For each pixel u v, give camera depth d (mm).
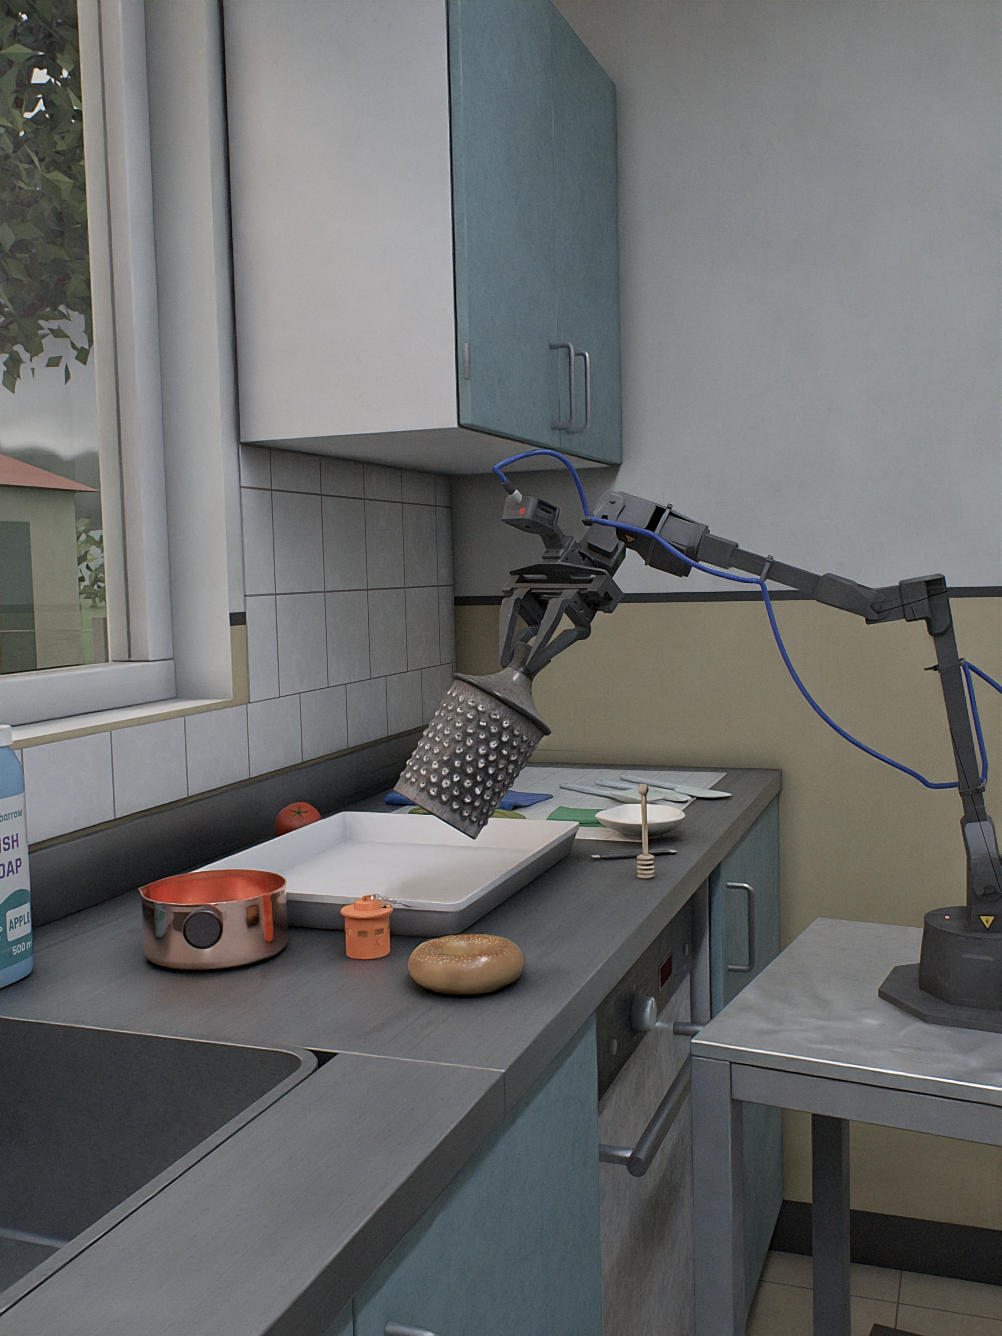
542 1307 1045
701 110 2264
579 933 1292
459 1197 877
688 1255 1777
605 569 1386
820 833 2289
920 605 1291
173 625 1783
